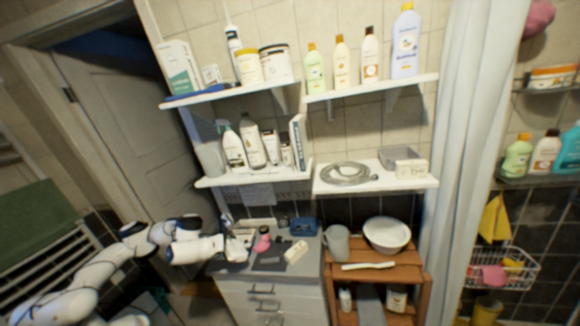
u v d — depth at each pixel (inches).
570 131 24.94
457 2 21.25
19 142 40.95
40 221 42.09
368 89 23.26
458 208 26.70
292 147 35.52
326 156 35.10
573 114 26.07
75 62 44.18
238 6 27.45
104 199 51.95
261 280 33.62
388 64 27.31
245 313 39.64
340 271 31.99
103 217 55.67
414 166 24.36
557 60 24.00
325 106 31.32
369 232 36.38
